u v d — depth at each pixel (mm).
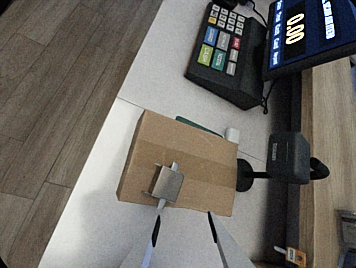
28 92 1052
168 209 365
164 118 319
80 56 1236
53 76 1131
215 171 344
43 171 1001
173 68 450
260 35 541
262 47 486
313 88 422
